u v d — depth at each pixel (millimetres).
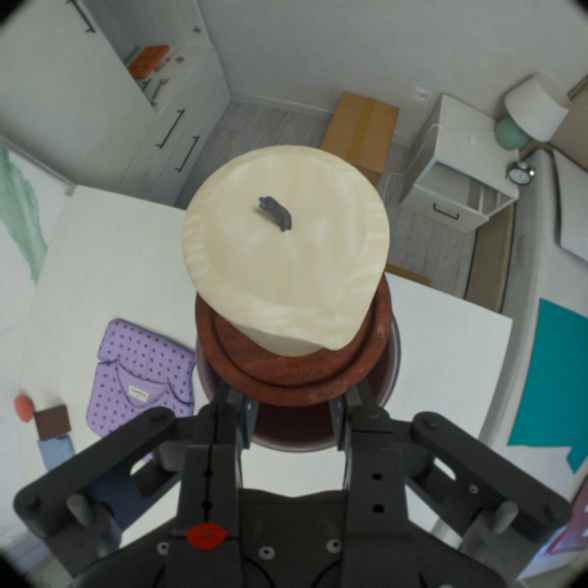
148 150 983
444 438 68
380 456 59
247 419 92
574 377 721
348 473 60
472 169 908
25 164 418
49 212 551
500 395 788
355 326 51
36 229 524
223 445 62
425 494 68
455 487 58
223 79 1240
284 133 1456
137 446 61
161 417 74
